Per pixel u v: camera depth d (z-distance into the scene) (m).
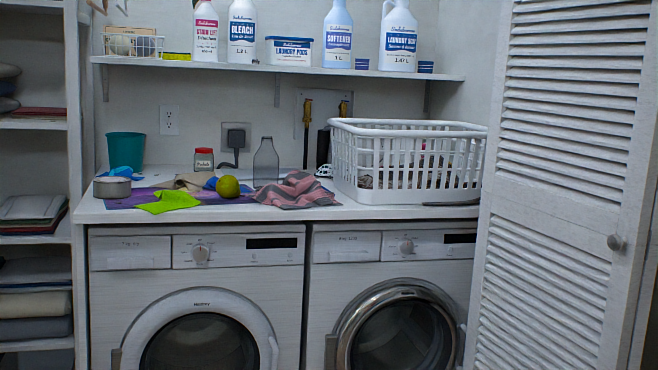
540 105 1.423
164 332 2.137
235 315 1.716
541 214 1.412
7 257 2.193
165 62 1.931
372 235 1.820
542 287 1.417
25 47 2.069
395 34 2.198
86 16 1.982
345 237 1.799
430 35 2.435
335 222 1.804
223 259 1.716
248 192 1.859
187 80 2.228
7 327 1.883
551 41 1.373
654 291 1.418
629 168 1.170
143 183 1.920
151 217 1.574
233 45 2.099
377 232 1.823
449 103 2.330
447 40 2.345
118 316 1.676
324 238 1.782
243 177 2.048
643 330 1.210
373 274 1.853
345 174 1.878
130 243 1.639
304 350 1.875
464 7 2.212
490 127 1.593
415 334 2.213
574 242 1.313
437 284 1.918
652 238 1.170
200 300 1.681
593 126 1.263
